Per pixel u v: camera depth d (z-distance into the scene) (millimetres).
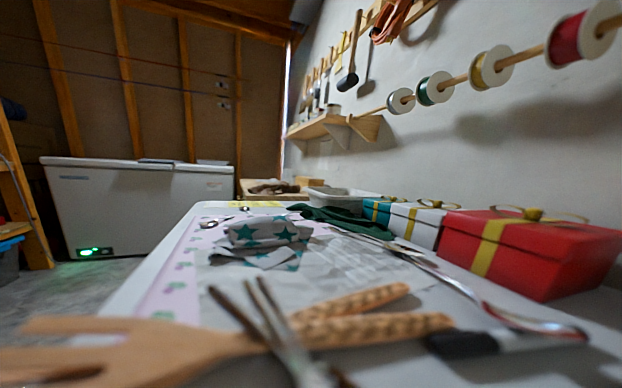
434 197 546
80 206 1293
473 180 457
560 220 295
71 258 1370
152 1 1525
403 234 421
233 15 1770
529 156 370
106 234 1386
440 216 345
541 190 356
